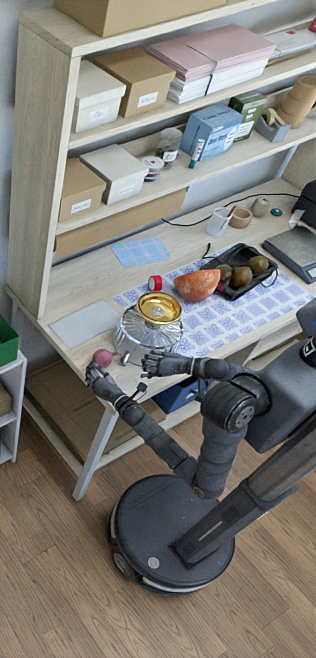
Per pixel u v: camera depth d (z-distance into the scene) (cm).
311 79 184.9
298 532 239.4
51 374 250.4
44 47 119.2
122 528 210.9
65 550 231.7
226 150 182.6
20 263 179.6
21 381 193.3
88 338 184.0
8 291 198.4
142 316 165.0
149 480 223.5
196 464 145.4
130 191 163.9
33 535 235.3
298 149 233.4
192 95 144.8
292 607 220.2
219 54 143.4
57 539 234.5
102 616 216.1
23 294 188.9
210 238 218.2
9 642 209.5
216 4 124.5
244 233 220.7
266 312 193.9
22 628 212.6
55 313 190.6
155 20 118.6
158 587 206.3
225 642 211.6
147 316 164.5
